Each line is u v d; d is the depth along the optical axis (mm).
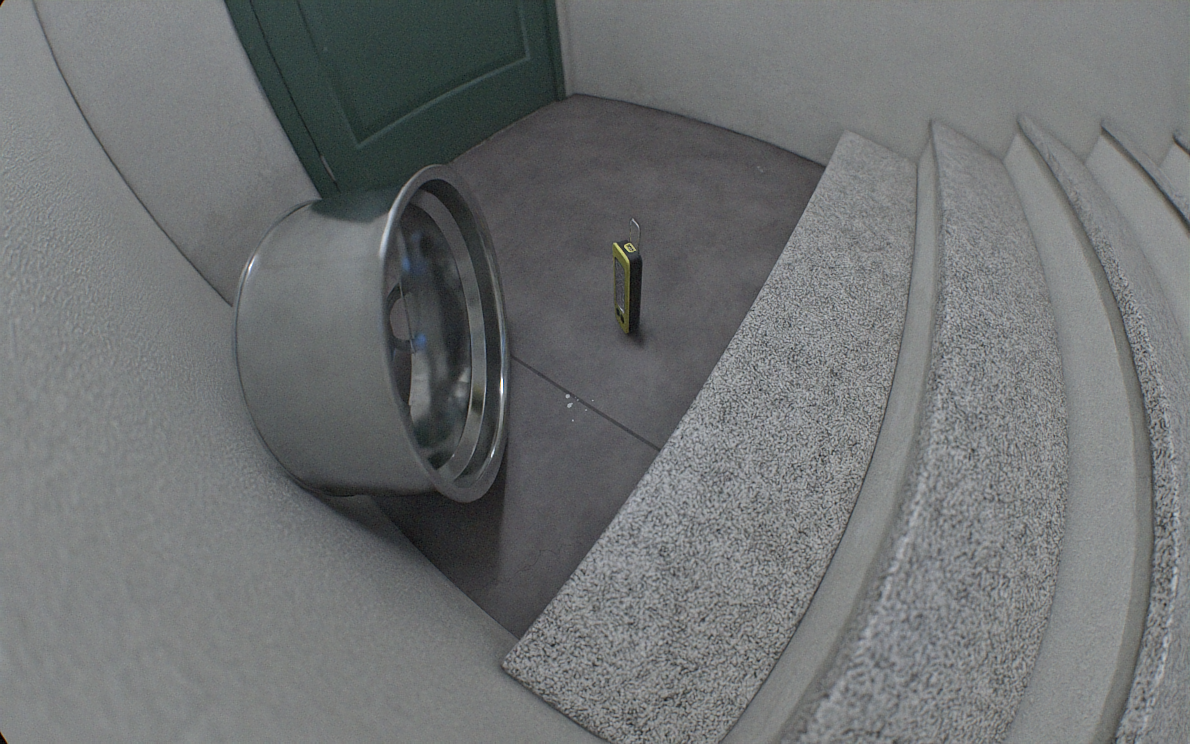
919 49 611
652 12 1013
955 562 232
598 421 706
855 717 182
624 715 328
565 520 618
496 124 1285
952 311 371
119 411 144
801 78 935
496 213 1039
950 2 433
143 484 133
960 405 308
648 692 341
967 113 645
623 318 765
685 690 339
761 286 850
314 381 313
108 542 76
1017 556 216
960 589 218
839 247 671
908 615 218
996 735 123
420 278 674
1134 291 169
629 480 647
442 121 1092
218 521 192
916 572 236
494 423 680
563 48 1283
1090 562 151
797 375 534
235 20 374
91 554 60
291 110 656
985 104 581
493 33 1010
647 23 1061
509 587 563
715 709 323
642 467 658
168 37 261
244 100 536
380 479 382
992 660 171
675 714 324
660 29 1059
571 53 1331
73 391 96
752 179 1079
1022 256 431
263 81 541
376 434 335
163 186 461
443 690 245
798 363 544
